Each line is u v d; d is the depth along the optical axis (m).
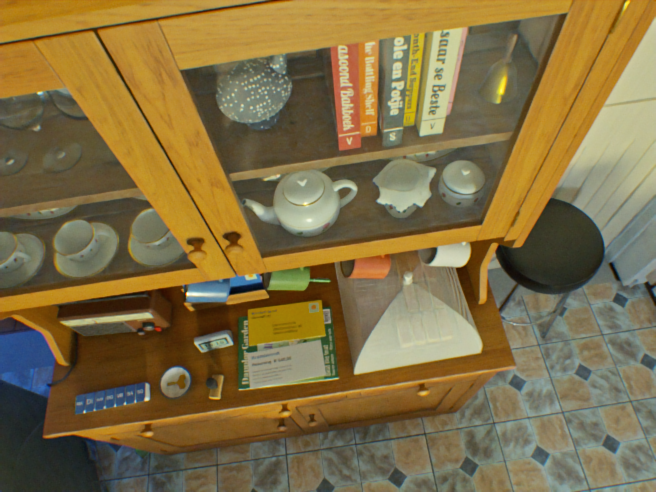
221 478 1.945
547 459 1.890
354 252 0.938
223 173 0.673
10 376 2.227
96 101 0.532
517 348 2.118
